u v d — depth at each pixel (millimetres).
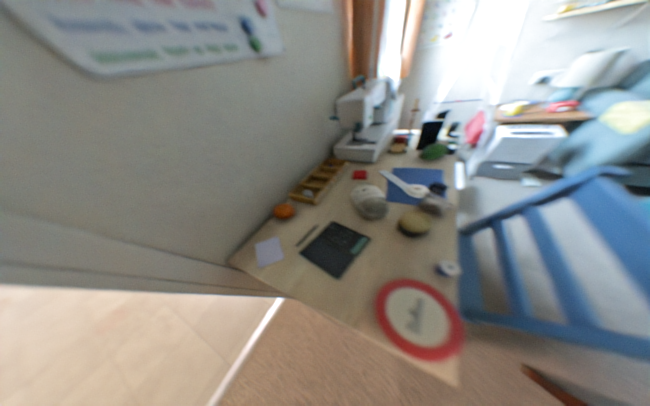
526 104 1115
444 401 573
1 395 802
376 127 725
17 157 167
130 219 251
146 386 736
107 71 193
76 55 174
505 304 739
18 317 1116
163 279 302
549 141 1000
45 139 177
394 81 624
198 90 278
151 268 279
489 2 1034
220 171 349
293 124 499
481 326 699
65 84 177
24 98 162
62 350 910
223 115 322
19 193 173
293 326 813
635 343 196
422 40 1276
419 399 585
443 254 333
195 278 353
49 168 183
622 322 640
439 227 381
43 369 856
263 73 369
